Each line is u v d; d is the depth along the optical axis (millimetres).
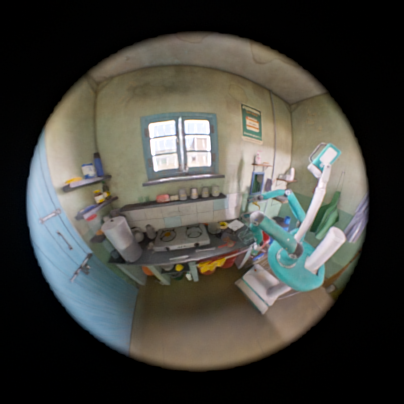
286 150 951
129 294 612
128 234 593
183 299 774
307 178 811
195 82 463
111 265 576
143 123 576
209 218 1133
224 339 290
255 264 1046
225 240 865
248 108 647
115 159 641
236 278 992
